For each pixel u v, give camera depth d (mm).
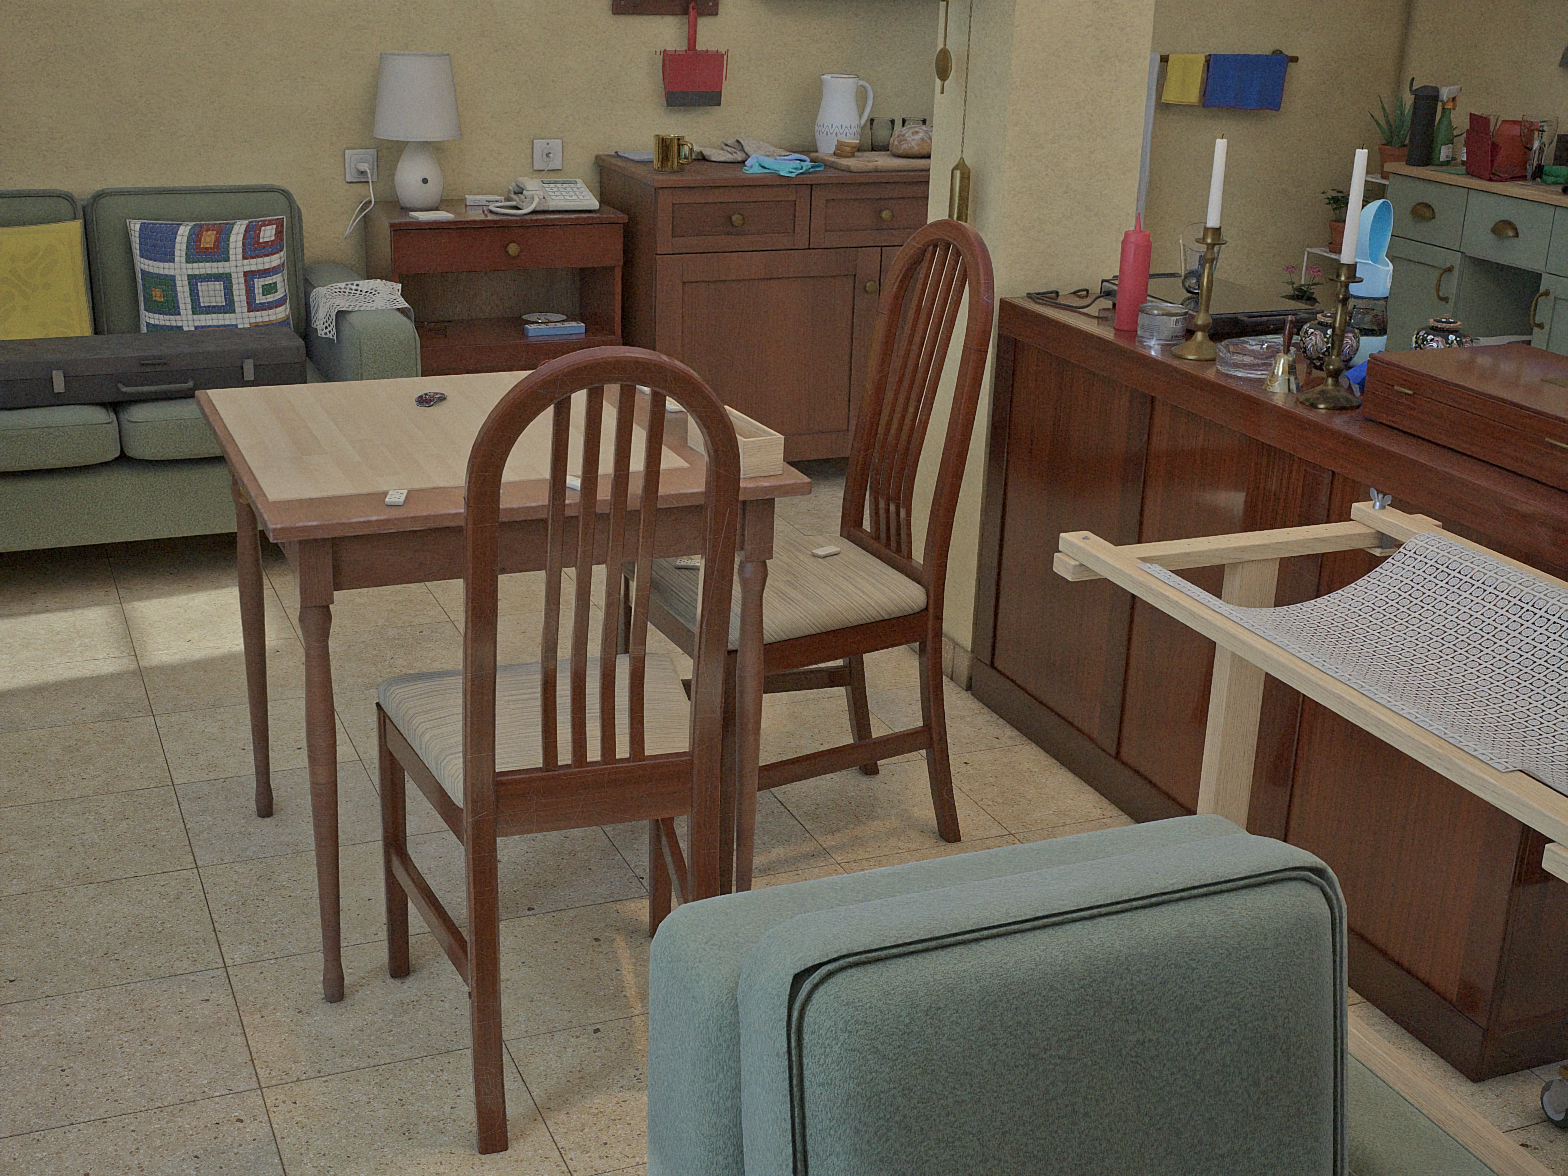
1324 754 2936
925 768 3620
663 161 4916
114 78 4730
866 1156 1270
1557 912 2642
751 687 2884
